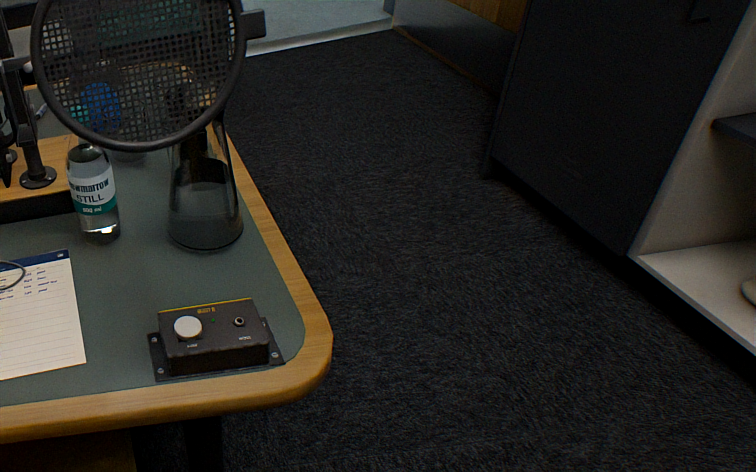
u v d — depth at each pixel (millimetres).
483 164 1818
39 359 687
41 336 716
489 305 1456
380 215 1799
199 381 622
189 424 816
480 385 1292
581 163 1440
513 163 1682
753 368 1169
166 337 627
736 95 1116
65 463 863
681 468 1083
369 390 1335
